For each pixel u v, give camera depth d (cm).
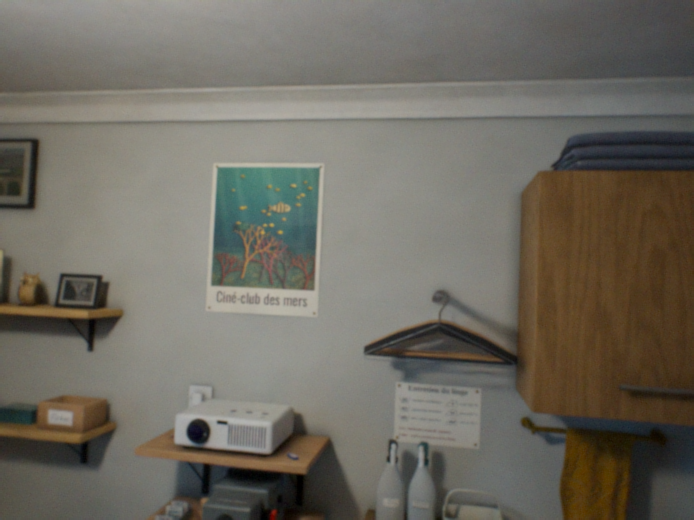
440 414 176.9
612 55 149.0
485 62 157.2
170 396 194.0
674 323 134.7
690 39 137.8
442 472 176.0
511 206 176.2
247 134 193.6
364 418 181.3
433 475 176.4
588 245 139.2
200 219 195.2
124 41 153.5
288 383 186.5
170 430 181.9
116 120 201.7
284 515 176.6
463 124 180.2
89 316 179.9
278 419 163.1
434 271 179.6
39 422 183.8
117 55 163.5
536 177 146.4
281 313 187.8
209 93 189.2
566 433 161.3
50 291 204.6
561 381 138.7
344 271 184.9
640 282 136.6
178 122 198.6
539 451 171.0
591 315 138.2
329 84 180.0
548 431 163.1
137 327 197.5
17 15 140.5
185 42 152.4
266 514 155.9
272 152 191.6
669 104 167.4
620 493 158.5
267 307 188.7
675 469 163.9
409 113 182.1
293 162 190.1
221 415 162.4
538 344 140.2
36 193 207.7
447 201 179.9
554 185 141.4
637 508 165.2
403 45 148.3
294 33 144.0
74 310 181.8
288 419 173.2
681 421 133.4
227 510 148.6
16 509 202.7
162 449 161.8
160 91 191.1
